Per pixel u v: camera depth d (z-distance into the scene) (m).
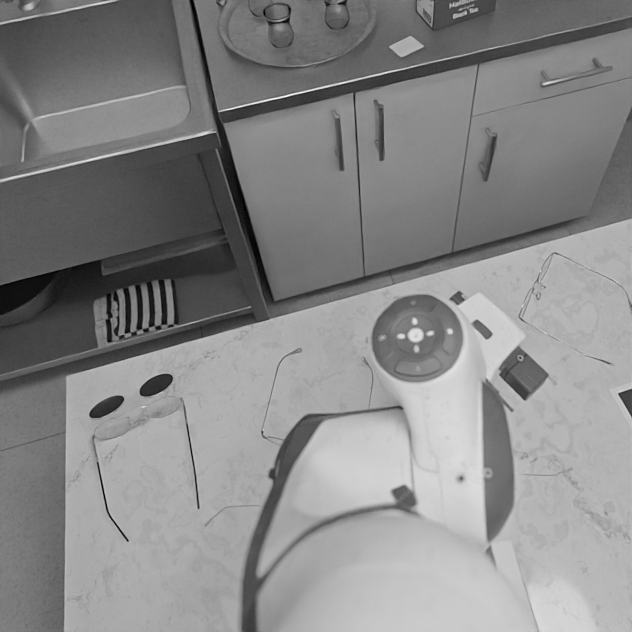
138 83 1.642
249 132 1.299
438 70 1.281
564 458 0.824
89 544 0.790
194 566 0.769
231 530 0.792
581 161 1.722
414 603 0.215
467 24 1.331
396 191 1.591
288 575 0.281
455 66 1.286
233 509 0.807
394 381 0.449
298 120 1.312
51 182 1.151
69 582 0.765
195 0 1.444
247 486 0.824
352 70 1.257
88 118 1.620
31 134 1.593
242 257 1.527
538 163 1.672
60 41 1.500
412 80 1.317
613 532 0.767
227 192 1.337
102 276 1.797
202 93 1.236
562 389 0.883
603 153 1.722
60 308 1.738
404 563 0.240
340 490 0.450
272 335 0.960
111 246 1.339
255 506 0.808
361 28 1.336
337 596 0.224
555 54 1.378
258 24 1.365
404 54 1.274
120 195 1.233
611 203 2.106
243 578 0.312
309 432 0.484
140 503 0.818
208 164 1.259
